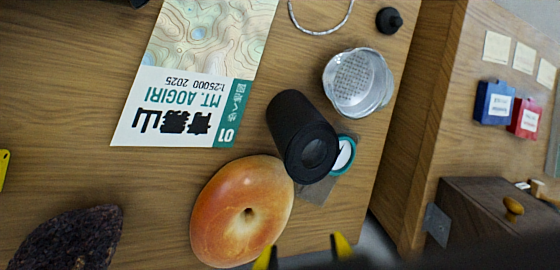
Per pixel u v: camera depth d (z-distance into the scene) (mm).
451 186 333
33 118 182
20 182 179
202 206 213
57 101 188
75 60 192
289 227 283
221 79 239
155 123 214
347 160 311
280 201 237
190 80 226
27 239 163
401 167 388
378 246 358
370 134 338
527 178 483
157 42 213
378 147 346
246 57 250
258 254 228
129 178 210
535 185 472
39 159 184
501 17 424
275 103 257
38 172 184
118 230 186
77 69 193
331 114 307
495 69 418
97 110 199
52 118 187
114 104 204
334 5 306
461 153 375
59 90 188
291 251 284
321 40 298
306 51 289
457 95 368
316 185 299
